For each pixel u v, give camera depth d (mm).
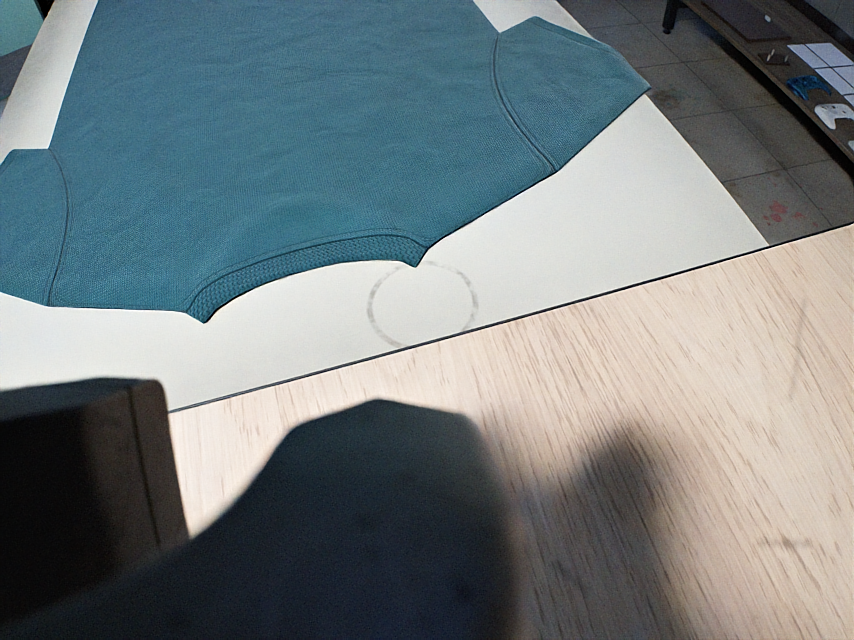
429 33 599
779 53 1737
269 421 270
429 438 69
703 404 266
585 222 441
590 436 261
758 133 1726
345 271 422
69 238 451
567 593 222
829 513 231
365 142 496
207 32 635
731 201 451
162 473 95
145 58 614
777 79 1642
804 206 1539
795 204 1543
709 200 452
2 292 424
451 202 450
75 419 69
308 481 51
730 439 256
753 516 234
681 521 236
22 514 61
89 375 379
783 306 296
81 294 415
